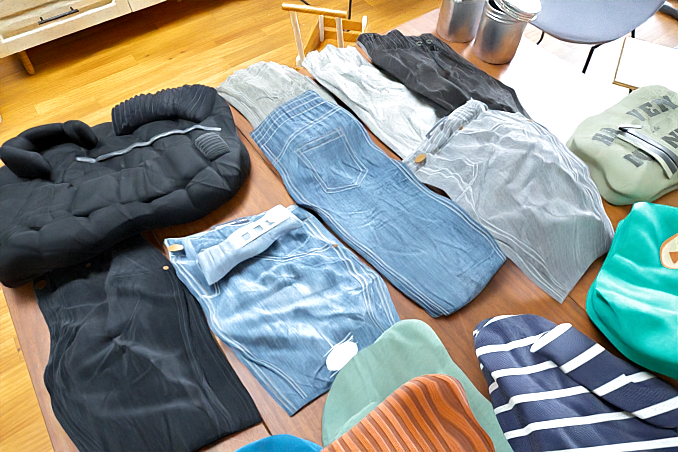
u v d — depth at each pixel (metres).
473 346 0.526
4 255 0.502
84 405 0.462
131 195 0.560
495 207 0.557
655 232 0.536
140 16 2.276
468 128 0.613
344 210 0.619
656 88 0.716
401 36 0.783
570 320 0.543
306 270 0.545
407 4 2.326
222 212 0.638
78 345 0.484
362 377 0.474
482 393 0.495
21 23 1.796
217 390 0.488
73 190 0.586
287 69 0.779
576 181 0.546
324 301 0.528
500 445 0.439
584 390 0.447
